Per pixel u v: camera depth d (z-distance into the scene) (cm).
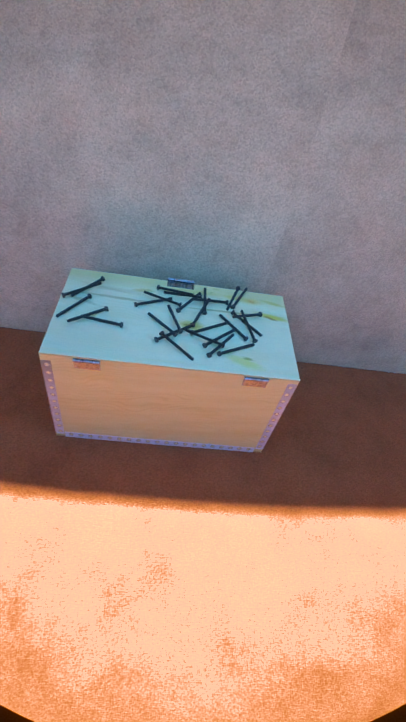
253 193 95.7
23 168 89.7
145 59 73.7
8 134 83.5
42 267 110.8
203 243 105.9
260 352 88.3
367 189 94.5
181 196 96.2
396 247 106.7
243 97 79.5
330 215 100.0
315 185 94.1
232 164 90.5
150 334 86.0
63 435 100.1
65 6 65.1
